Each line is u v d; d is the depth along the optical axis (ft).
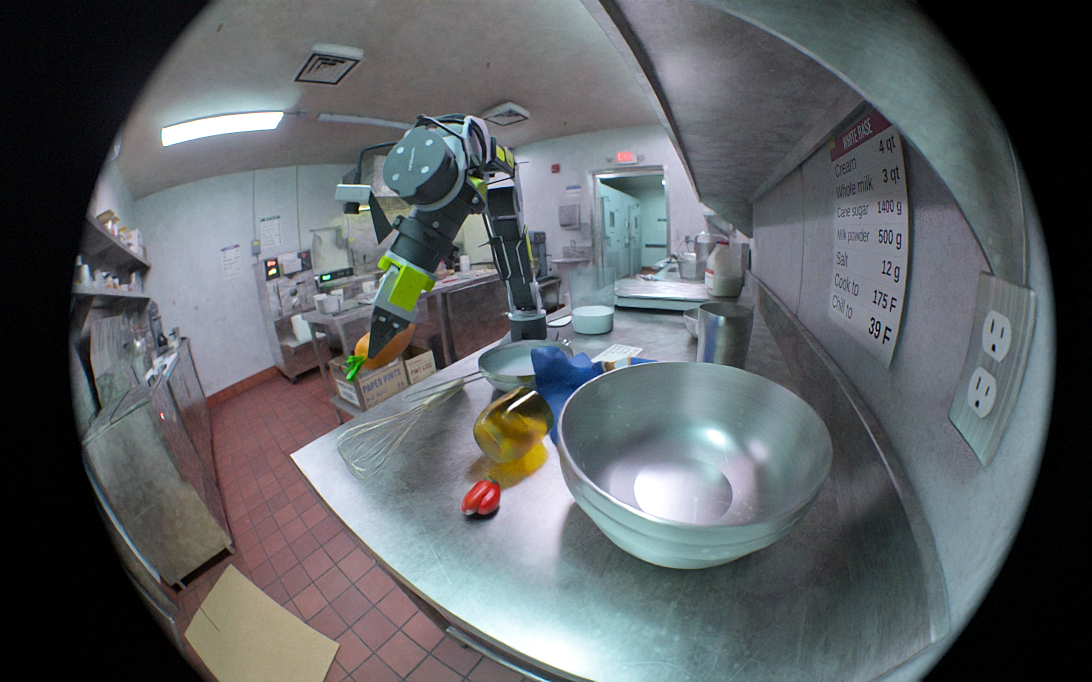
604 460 1.098
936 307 0.420
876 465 0.567
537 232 14.104
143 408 1.174
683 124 1.566
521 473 1.187
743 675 0.334
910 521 0.310
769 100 0.978
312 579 2.537
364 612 2.340
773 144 1.603
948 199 0.277
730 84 0.932
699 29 0.581
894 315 0.647
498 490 1.032
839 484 0.783
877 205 0.685
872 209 0.732
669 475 1.037
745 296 4.294
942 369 0.384
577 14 3.890
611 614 0.602
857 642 0.234
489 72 6.260
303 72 3.144
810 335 1.565
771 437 0.959
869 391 0.835
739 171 2.643
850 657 0.212
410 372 6.774
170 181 3.032
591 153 12.673
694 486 0.965
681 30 0.610
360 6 2.210
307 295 8.711
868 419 0.719
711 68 0.832
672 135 1.532
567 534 0.889
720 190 4.027
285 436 5.795
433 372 7.385
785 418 0.917
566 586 0.701
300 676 0.989
